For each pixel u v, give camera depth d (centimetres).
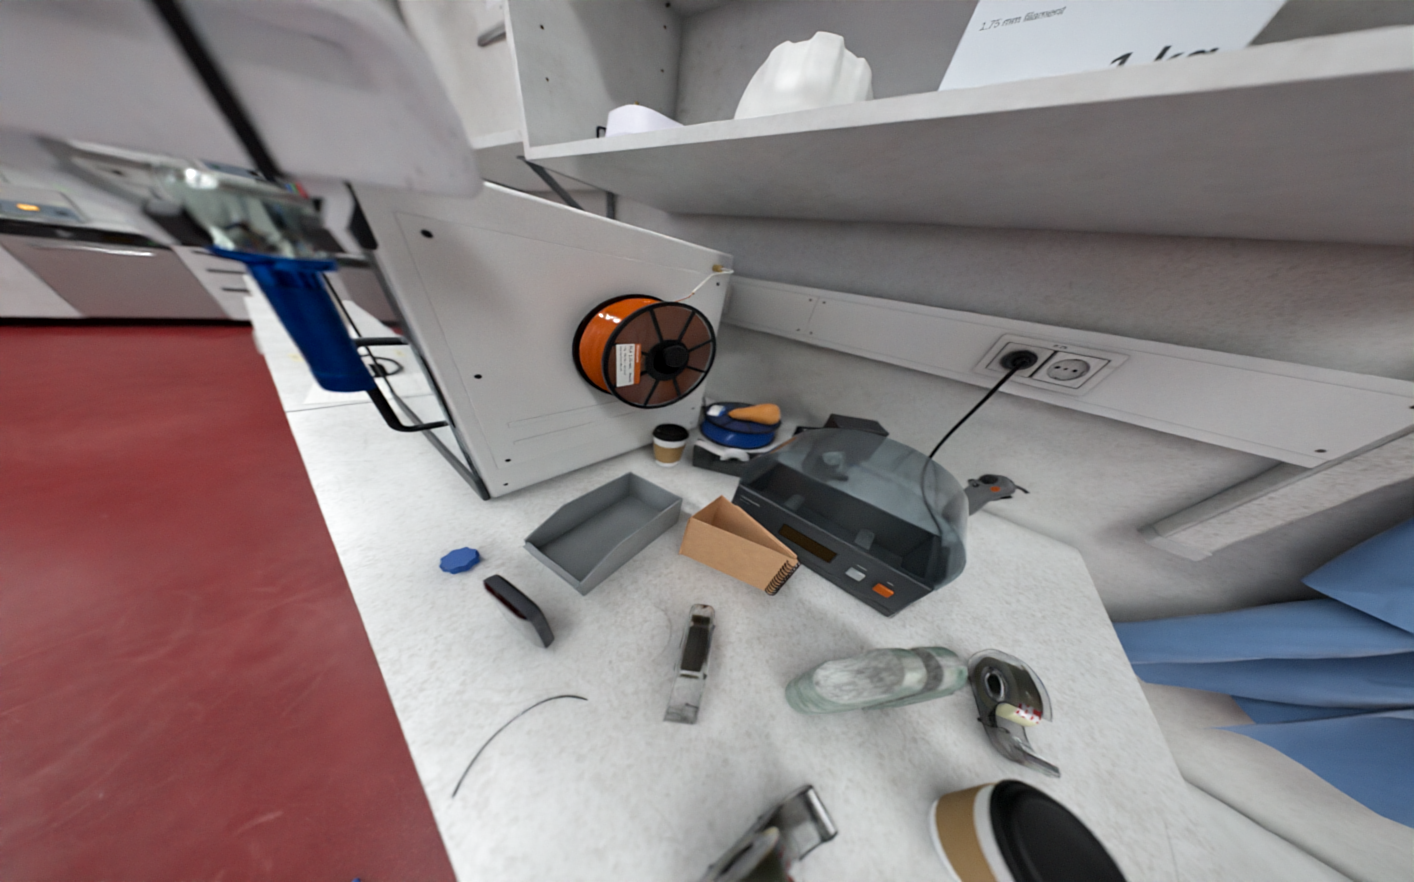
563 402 41.7
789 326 63.1
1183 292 38.1
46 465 116.8
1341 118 17.0
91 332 219.9
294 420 53.1
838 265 59.4
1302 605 40.0
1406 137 17.5
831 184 39.4
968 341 47.0
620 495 46.6
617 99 55.3
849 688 23.0
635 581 35.9
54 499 105.4
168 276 235.7
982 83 29.0
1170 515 47.1
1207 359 35.1
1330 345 34.0
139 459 126.2
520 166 75.8
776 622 34.2
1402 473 32.6
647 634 30.9
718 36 53.3
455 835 18.8
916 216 45.9
